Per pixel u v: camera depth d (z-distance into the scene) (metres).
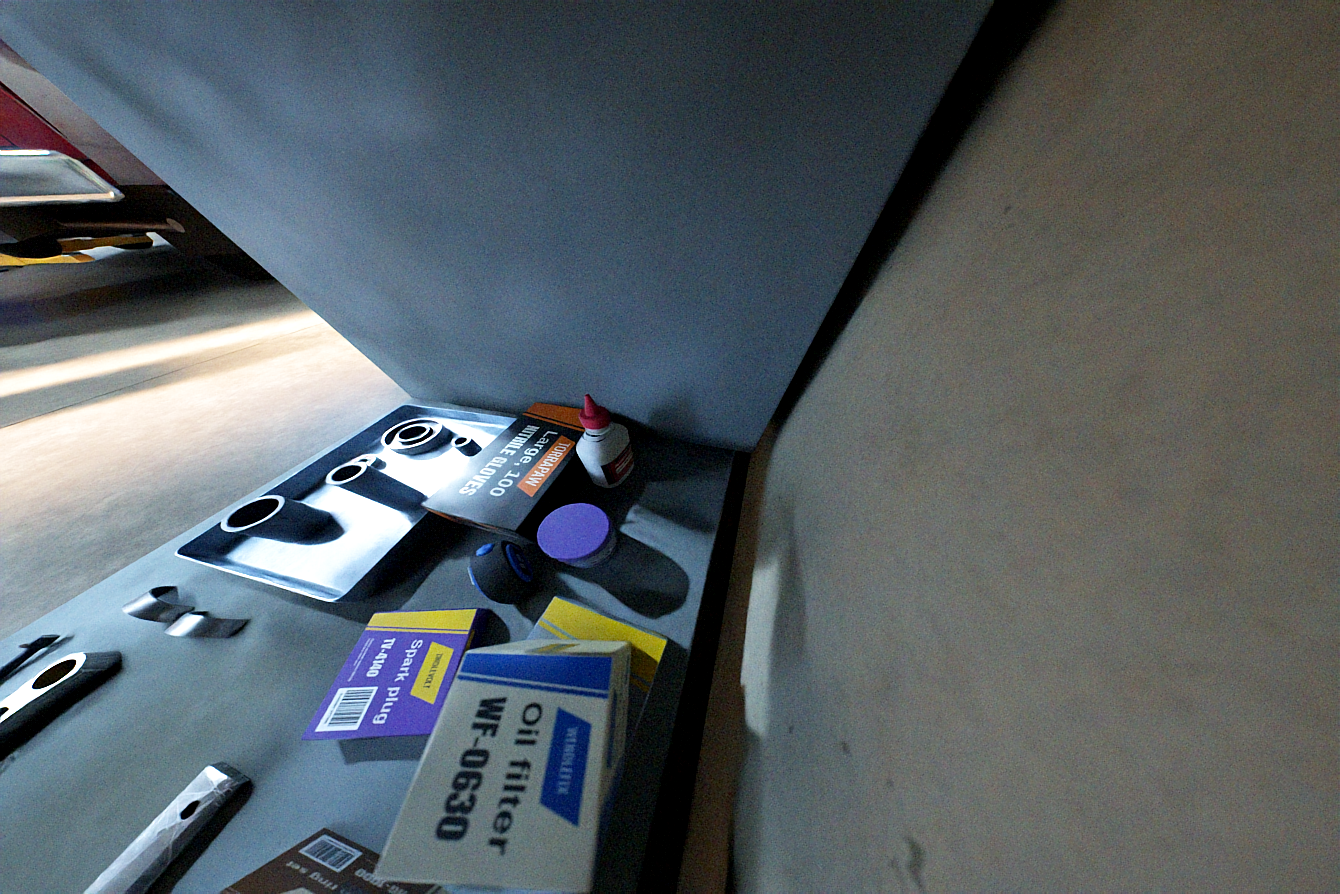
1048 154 0.108
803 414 0.339
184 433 0.842
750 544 0.414
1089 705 0.059
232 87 0.213
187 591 0.319
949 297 0.140
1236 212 0.059
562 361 0.377
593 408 0.290
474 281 0.305
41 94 1.135
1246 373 0.052
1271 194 0.055
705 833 0.251
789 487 0.308
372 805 0.205
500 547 0.286
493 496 0.326
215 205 0.307
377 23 0.167
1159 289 0.067
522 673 0.149
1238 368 0.053
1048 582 0.071
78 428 0.875
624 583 0.312
